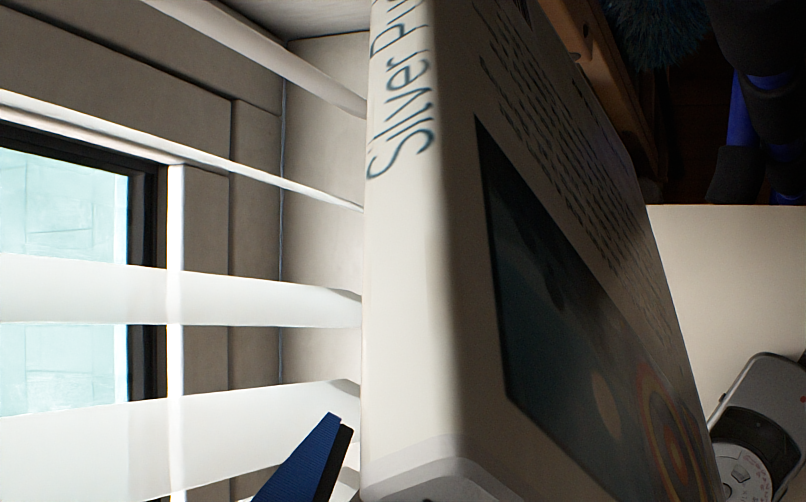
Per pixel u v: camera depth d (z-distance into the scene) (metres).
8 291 0.303
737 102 0.530
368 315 0.097
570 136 0.192
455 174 0.107
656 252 0.250
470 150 0.117
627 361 0.159
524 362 0.105
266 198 0.718
